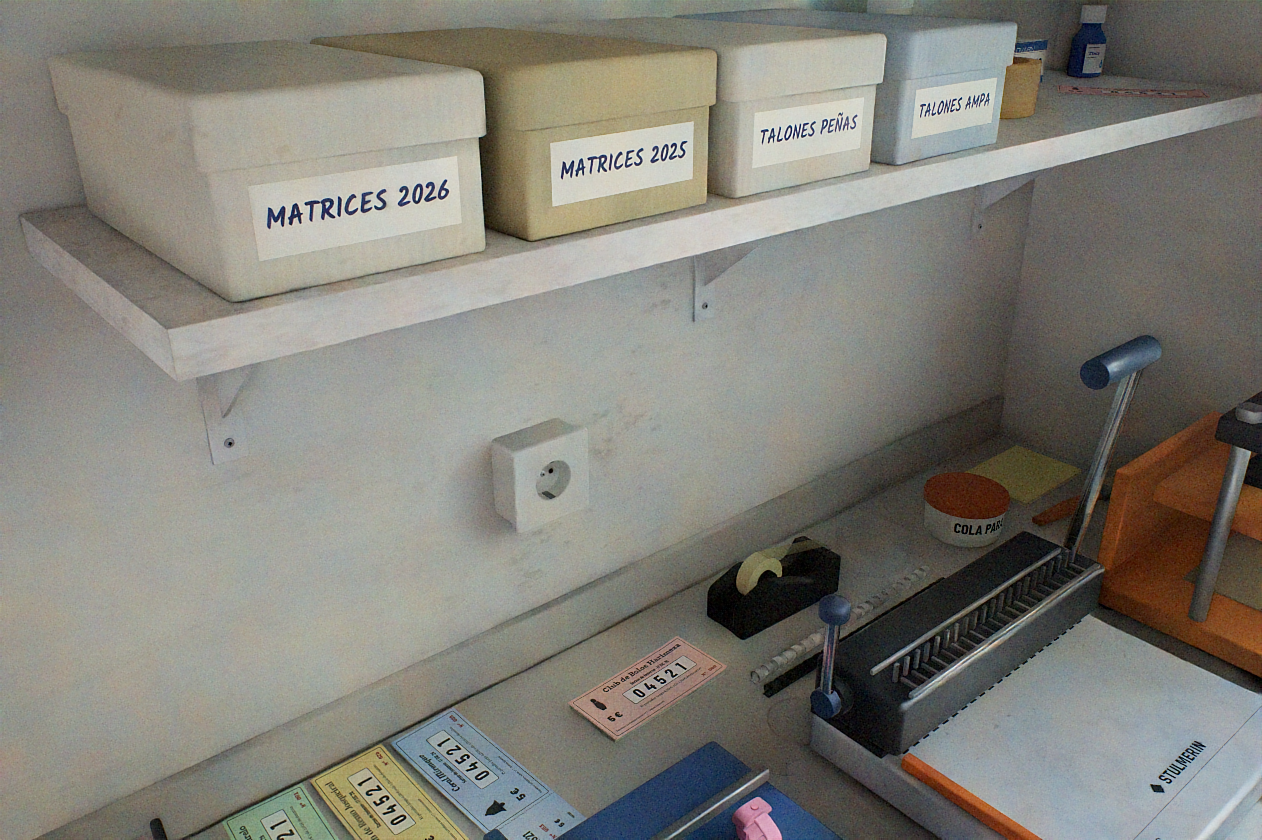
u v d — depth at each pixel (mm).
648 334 1041
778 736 968
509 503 959
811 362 1229
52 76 613
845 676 878
